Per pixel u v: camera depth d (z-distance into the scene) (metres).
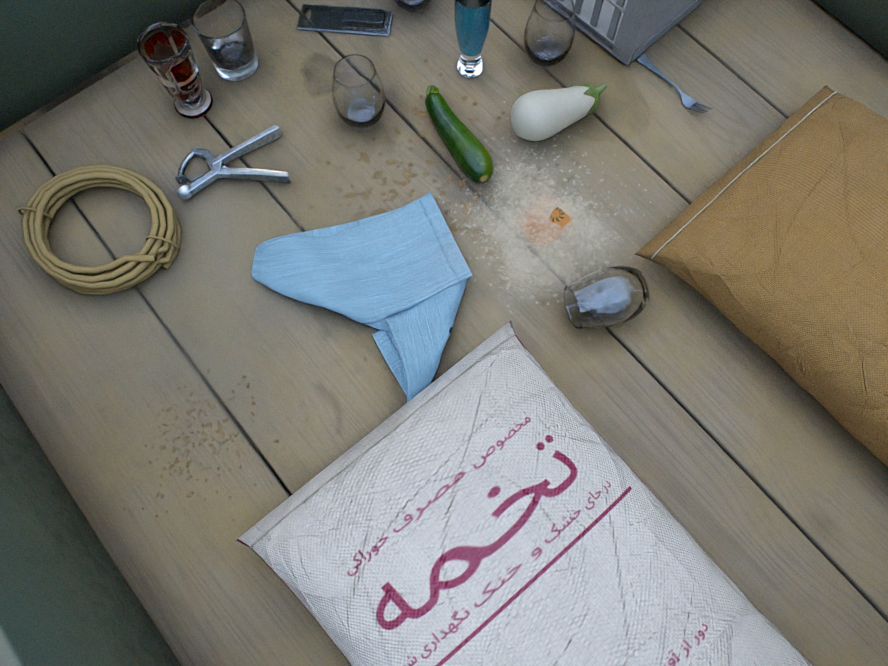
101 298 1.003
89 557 0.818
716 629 0.730
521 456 0.791
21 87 1.055
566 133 1.105
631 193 1.069
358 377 0.967
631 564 0.748
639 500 0.792
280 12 1.184
